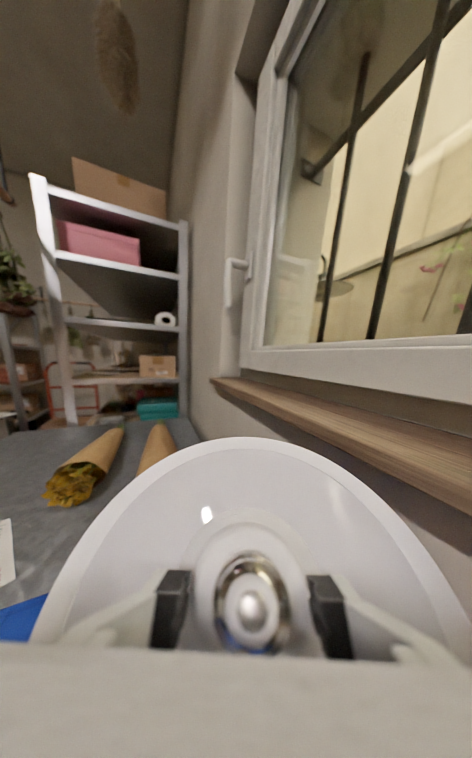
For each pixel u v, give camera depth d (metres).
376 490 0.163
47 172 1.462
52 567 0.270
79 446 0.612
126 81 0.505
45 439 0.651
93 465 0.471
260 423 0.337
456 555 0.120
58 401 1.922
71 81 0.962
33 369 1.713
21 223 1.550
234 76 0.392
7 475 0.460
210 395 0.626
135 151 1.285
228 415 0.481
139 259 0.872
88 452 0.451
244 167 0.438
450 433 0.165
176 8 0.747
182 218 1.014
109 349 1.986
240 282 0.496
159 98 1.013
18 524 0.334
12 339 1.688
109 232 0.744
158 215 0.931
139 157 1.323
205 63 0.563
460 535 0.118
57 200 0.644
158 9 0.751
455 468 0.110
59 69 0.922
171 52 0.857
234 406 0.443
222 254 0.484
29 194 1.530
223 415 0.515
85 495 0.380
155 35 0.813
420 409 0.182
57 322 0.696
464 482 0.098
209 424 0.649
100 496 0.405
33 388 1.822
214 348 0.570
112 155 1.317
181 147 0.975
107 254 0.759
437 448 0.135
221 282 0.497
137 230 0.786
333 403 0.262
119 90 0.506
